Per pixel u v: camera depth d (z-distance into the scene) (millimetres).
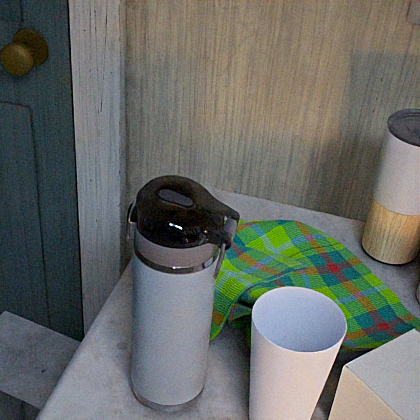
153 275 668
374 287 948
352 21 1039
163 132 1256
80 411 791
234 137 1216
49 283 1550
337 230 1047
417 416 680
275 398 715
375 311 915
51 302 1584
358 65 1074
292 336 761
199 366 757
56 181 1374
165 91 1208
